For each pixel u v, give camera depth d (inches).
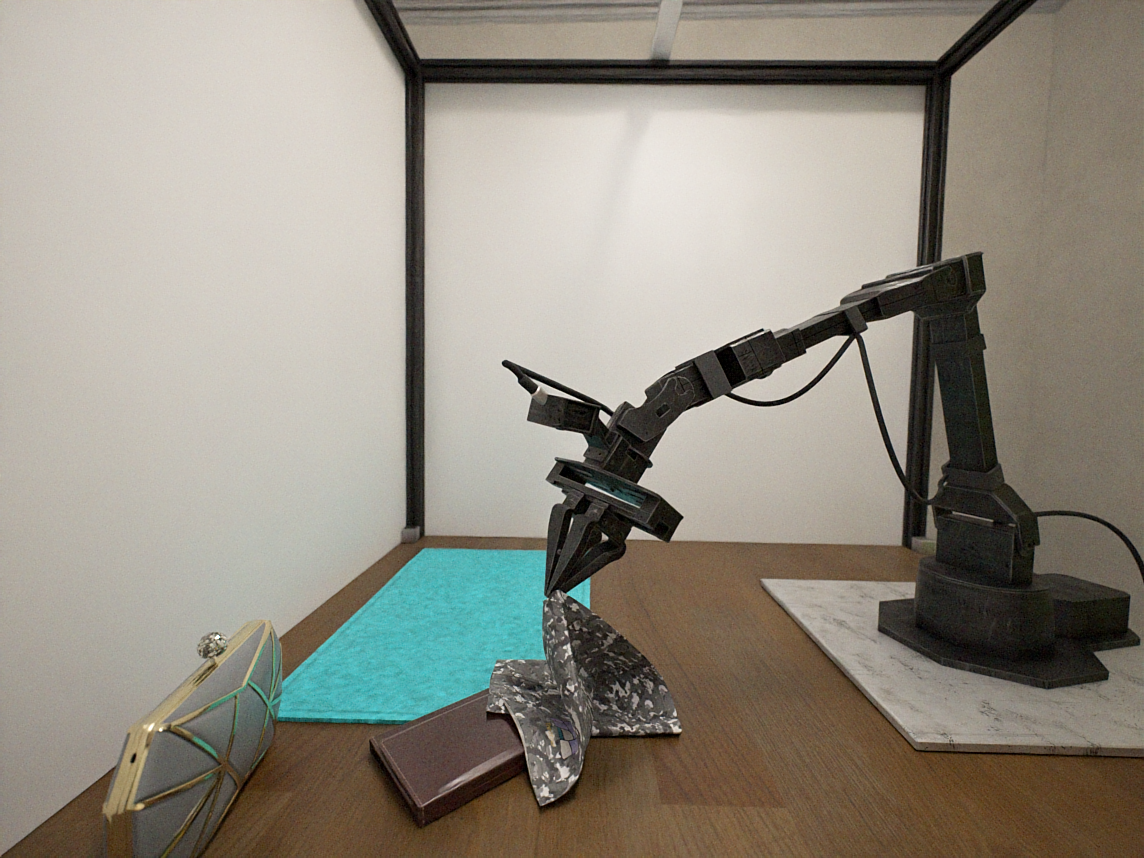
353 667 21.29
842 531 41.47
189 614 18.54
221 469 20.04
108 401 15.24
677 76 38.77
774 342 18.52
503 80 39.65
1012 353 81.21
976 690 19.92
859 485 41.24
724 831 13.70
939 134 38.74
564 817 14.07
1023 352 81.12
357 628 24.85
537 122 40.18
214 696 13.09
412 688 19.84
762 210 40.20
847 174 39.92
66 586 14.10
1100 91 70.75
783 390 40.94
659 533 16.24
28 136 12.94
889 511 41.30
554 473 20.13
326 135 27.59
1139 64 65.65
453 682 20.30
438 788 14.12
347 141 30.00
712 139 39.98
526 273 40.84
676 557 37.38
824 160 39.89
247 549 21.68
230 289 20.37
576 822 13.91
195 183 18.46
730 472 41.39
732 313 40.69
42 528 13.44
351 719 17.94
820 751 16.89
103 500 15.14
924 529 40.15
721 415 41.15
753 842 13.37
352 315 31.03
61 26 13.70
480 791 14.72
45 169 13.36
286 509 24.48
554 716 17.45
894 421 40.90
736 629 25.79
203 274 18.93
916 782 15.58
